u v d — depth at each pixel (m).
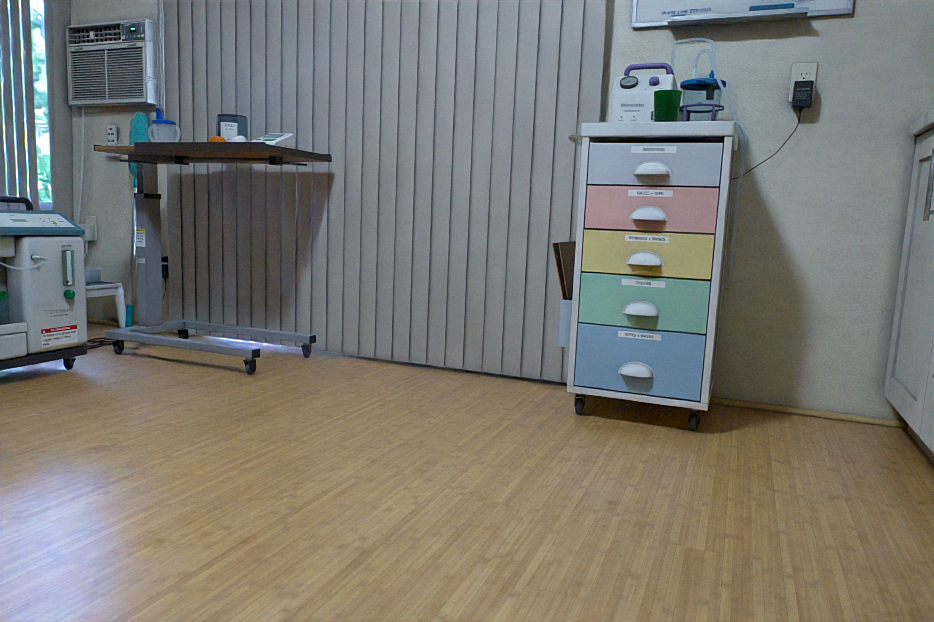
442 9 2.438
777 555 1.229
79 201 3.243
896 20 1.982
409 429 1.869
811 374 2.172
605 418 2.053
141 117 3.024
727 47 2.158
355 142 2.626
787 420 2.113
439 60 2.465
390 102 2.551
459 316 2.543
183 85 2.909
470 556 1.179
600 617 1.012
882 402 2.106
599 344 1.995
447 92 2.462
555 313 2.403
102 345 2.798
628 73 2.160
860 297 2.096
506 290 2.470
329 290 2.751
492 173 2.438
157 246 2.759
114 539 1.187
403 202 2.578
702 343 1.886
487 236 2.475
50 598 1.003
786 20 2.088
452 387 2.354
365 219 2.650
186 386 2.223
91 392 2.106
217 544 1.185
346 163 2.658
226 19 2.787
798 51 2.085
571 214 2.351
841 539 1.304
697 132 1.824
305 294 2.791
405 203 2.575
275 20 2.699
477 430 1.885
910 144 2.004
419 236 2.570
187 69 2.889
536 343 2.441
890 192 2.036
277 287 2.840
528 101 2.353
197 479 1.465
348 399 2.147
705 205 1.843
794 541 1.287
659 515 1.378
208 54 2.846
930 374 1.609
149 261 2.729
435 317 2.582
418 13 2.471
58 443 1.649
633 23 2.241
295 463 1.581
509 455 1.695
